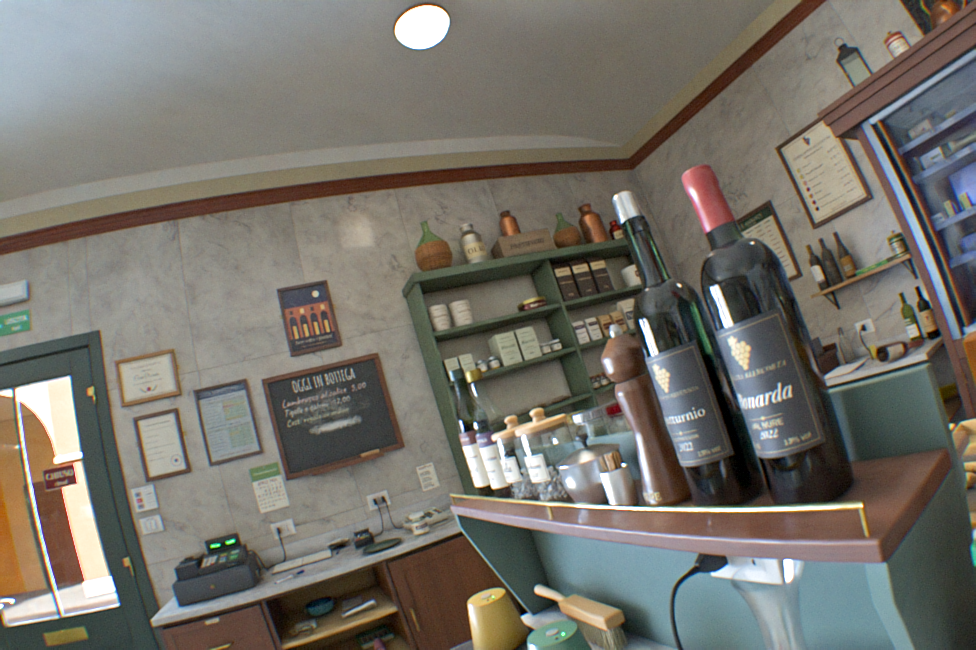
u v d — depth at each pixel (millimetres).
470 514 910
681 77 3439
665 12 2786
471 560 2145
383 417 2746
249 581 1822
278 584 1809
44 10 1338
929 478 289
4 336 1979
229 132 2601
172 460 2216
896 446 359
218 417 2386
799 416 348
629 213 503
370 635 2192
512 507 800
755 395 371
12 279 2074
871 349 2435
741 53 3035
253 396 2506
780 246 3120
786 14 2620
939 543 275
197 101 2261
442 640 1968
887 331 2546
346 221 3041
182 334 2439
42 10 1332
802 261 3002
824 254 2736
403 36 2320
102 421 2108
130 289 2378
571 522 586
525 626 861
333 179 3091
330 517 2469
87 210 2374
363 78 2618
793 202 2976
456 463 2818
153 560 2018
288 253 2829
